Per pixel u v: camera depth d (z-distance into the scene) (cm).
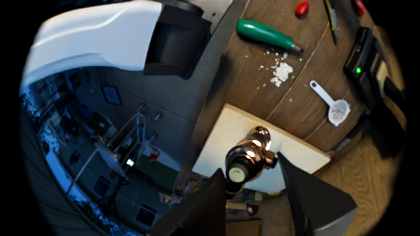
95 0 44.2
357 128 18.3
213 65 105.3
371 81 8.1
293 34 15.0
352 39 8.7
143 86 136.6
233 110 21.5
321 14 9.7
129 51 6.9
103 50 5.3
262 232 50.1
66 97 178.4
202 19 8.0
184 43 9.3
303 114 24.5
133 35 6.1
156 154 222.5
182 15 6.8
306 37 14.4
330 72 16.3
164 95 138.8
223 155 30.3
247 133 23.9
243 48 19.5
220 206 8.4
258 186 39.1
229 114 22.0
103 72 133.7
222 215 8.1
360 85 10.9
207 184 8.5
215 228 6.7
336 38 10.7
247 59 20.7
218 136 26.3
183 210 6.0
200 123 33.7
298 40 15.4
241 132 24.1
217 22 16.6
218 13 15.4
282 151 25.1
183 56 10.5
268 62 19.9
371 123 16.0
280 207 51.8
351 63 11.1
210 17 16.1
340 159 30.5
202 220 6.2
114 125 221.6
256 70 21.6
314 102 21.8
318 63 16.5
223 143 27.4
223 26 80.8
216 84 25.5
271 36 14.3
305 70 18.5
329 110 19.9
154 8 5.4
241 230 65.5
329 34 11.6
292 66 18.9
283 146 24.0
